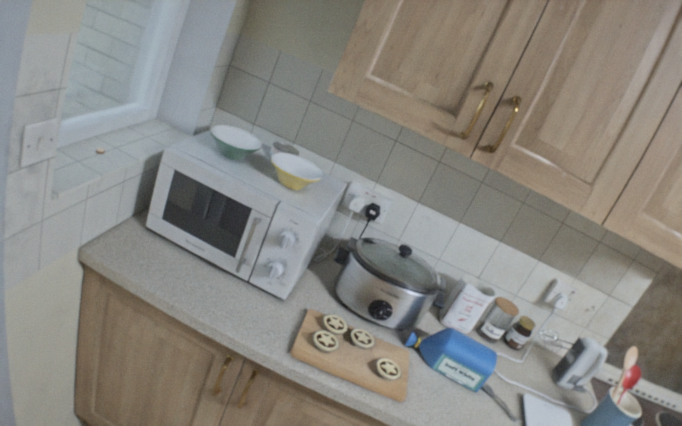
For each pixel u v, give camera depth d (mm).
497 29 971
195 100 1400
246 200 1133
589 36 929
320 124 1456
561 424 1140
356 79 1070
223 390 1129
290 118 1470
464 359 1157
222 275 1208
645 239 1034
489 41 988
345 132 1447
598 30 920
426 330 1362
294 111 1460
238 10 1321
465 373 1166
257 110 1484
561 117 998
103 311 1147
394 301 1238
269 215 1133
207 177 1137
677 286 1357
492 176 1392
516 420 1124
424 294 1245
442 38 1002
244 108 1492
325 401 1066
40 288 945
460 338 1198
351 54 1054
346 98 1089
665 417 1373
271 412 1120
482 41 990
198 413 1183
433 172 1428
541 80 982
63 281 1036
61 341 1126
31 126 715
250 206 1136
